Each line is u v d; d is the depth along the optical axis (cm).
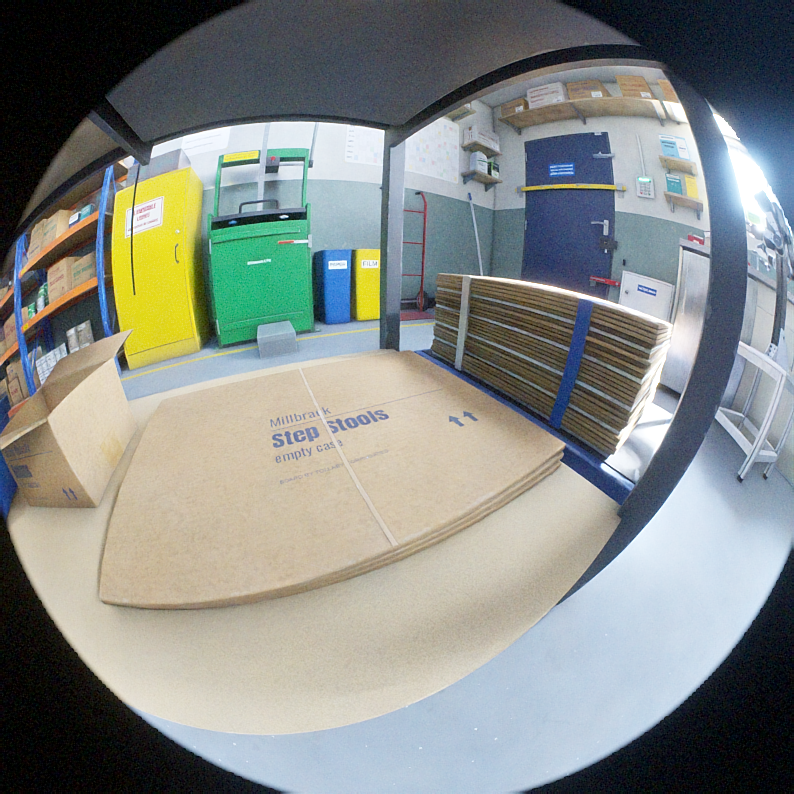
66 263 44.3
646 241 115.2
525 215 208.8
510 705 13.0
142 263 88.9
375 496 21.2
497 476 23.4
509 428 30.7
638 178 92.5
